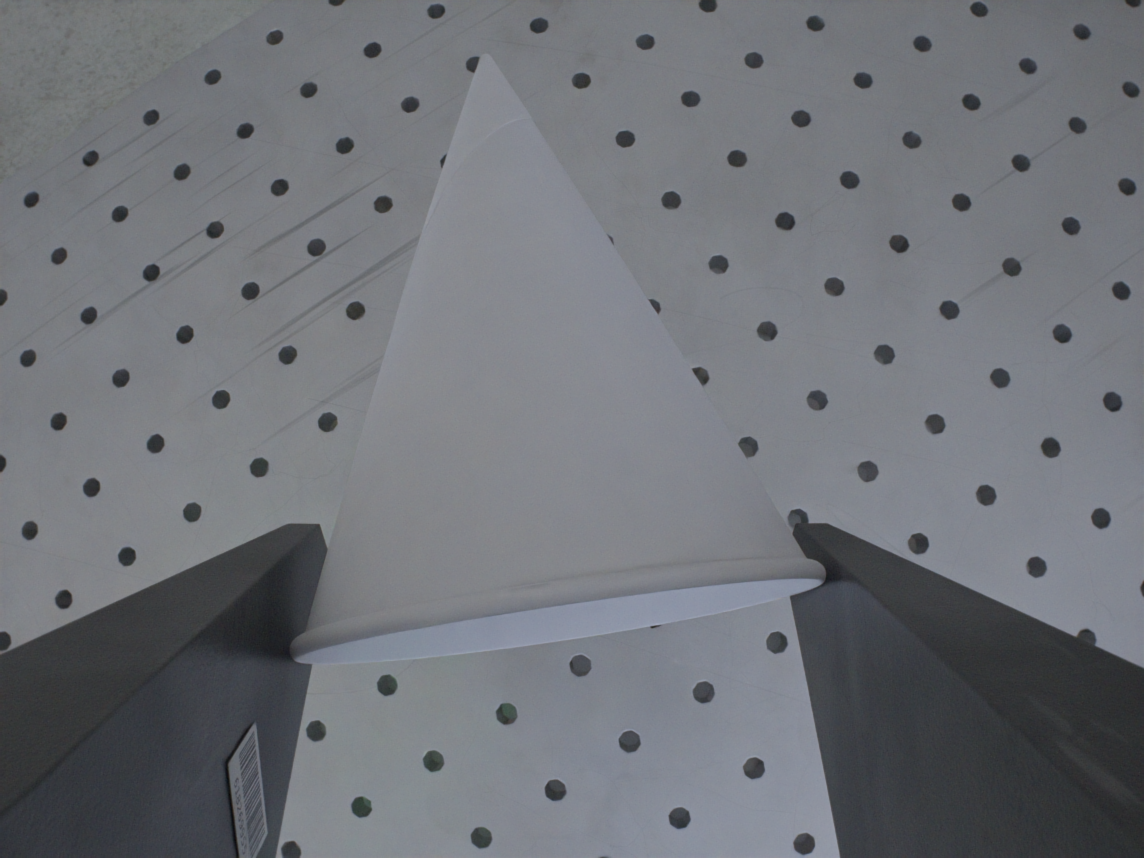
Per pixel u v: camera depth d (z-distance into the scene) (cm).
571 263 12.4
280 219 28.7
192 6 47.5
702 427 11.5
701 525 10.3
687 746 25.2
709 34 29.0
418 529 10.2
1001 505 25.8
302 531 13.4
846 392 26.7
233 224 28.7
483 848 25.0
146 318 28.3
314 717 25.9
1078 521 25.6
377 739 25.7
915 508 26.0
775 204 27.8
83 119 49.6
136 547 27.1
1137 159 27.4
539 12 29.4
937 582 10.9
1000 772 7.2
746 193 27.9
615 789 25.1
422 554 10.0
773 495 26.3
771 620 25.7
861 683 10.9
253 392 27.7
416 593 9.8
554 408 10.8
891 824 9.7
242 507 27.1
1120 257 26.9
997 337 26.7
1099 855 5.7
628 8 29.3
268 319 28.1
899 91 28.2
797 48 28.7
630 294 12.7
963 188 27.6
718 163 28.1
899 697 9.6
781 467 26.4
